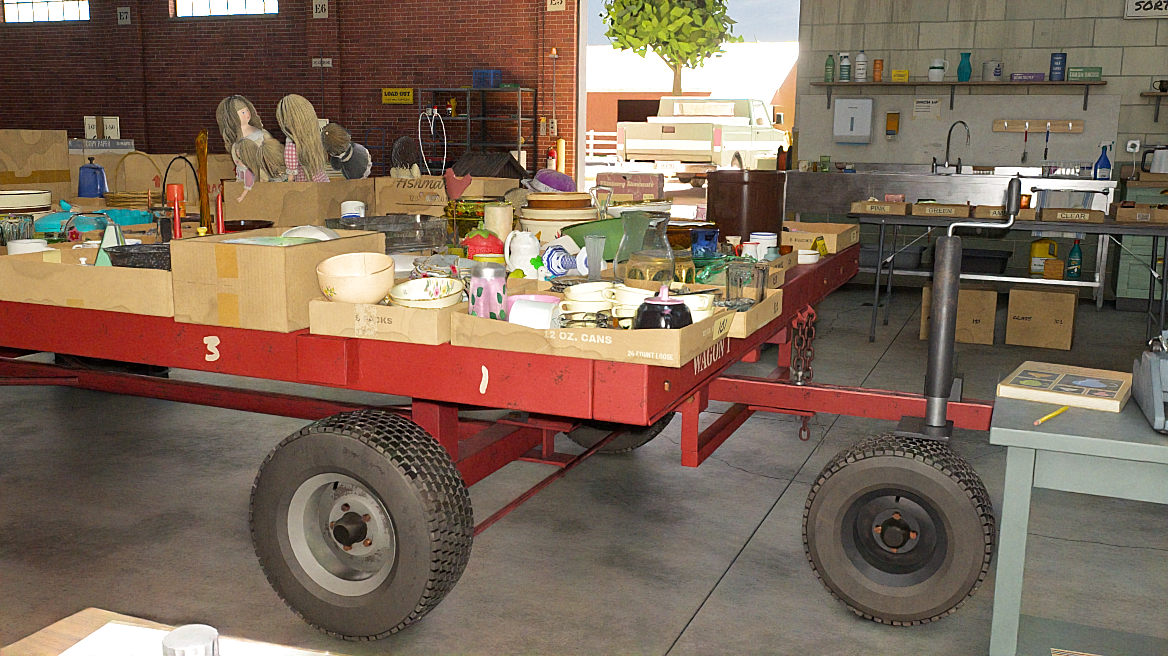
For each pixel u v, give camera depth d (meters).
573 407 1.820
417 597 2.334
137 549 2.964
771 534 3.147
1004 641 1.892
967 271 7.790
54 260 2.431
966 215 5.787
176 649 0.511
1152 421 1.787
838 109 8.301
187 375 5.049
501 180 3.746
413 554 2.309
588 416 1.812
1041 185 7.350
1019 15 7.829
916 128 8.227
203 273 2.013
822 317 6.941
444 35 17.141
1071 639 2.168
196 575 2.798
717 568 2.894
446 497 2.359
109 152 4.892
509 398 1.865
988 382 5.158
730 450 3.980
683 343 1.725
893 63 8.218
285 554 2.459
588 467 3.752
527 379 1.845
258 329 1.989
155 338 2.159
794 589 2.768
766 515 3.316
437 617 2.577
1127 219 5.666
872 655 2.421
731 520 3.257
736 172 3.210
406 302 1.890
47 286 2.217
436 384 1.919
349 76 17.953
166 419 4.284
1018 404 1.965
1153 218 5.620
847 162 8.468
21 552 2.931
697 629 2.536
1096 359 5.740
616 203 3.236
